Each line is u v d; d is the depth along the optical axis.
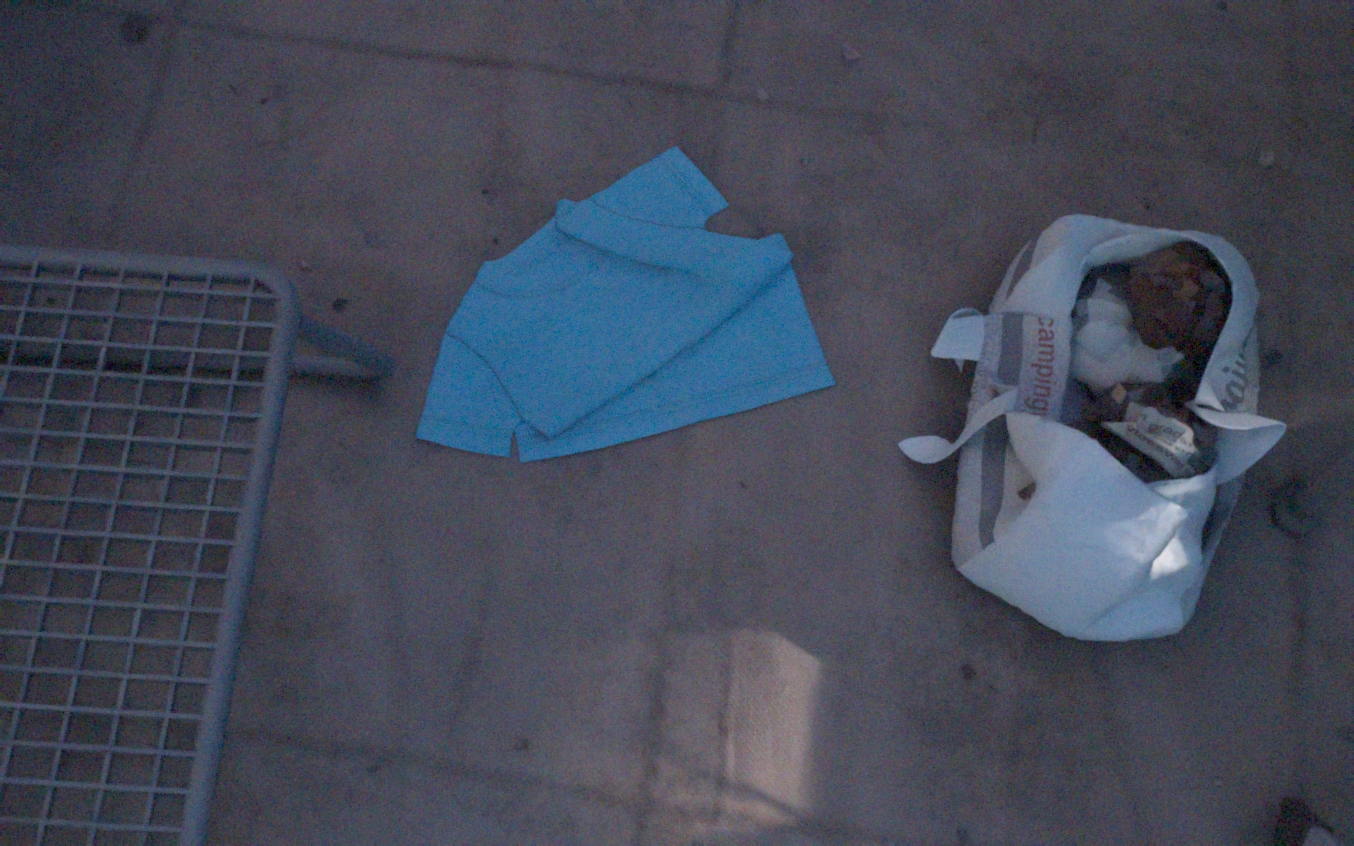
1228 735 1.085
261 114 1.276
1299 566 1.139
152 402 1.165
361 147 1.265
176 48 1.299
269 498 1.134
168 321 0.966
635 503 1.144
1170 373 1.162
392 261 1.220
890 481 1.157
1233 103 1.314
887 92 1.307
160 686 1.075
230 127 1.271
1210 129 1.302
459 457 1.155
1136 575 1.024
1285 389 1.201
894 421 1.178
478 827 1.042
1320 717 1.092
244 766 1.051
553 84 1.300
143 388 0.947
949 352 1.174
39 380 1.170
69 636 0.878
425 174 1.258
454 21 1.323
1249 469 1.170
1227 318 1.109
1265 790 1.069
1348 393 1.201
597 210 1.239
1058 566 1.042
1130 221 1.259
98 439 0.932
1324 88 1.322
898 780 1.064
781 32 1.329
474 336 1.193
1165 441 1.074
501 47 1.314
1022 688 1.092
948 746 1.075
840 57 1.321
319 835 1.037
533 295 1.206
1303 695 1.099
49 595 0.892
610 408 1.173
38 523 1.121
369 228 1.235
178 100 1.278
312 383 1.175
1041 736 1.080
